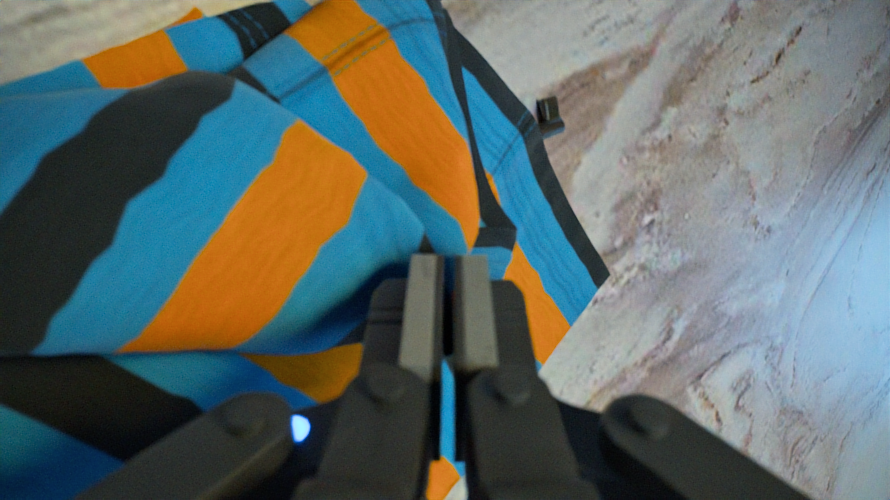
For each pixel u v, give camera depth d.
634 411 0.083
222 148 0.121
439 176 0.139
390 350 0.104
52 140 0.109
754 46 0.296
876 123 0.384
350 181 0.131
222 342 0.124
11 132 0.108
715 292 0.295
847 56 0.354
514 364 0.101
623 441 0.080
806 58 0.327
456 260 0.122
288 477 0.082
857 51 0.361
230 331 0.122
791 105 0.322
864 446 0.418
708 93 0.278
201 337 0.121
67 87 0.130
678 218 0.273
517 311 0.115
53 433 0.119
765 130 0.309
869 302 0.402
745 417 0.322
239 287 0.120
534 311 0.223
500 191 0.200
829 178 0.354
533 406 0.086
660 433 0.081
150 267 0.112
